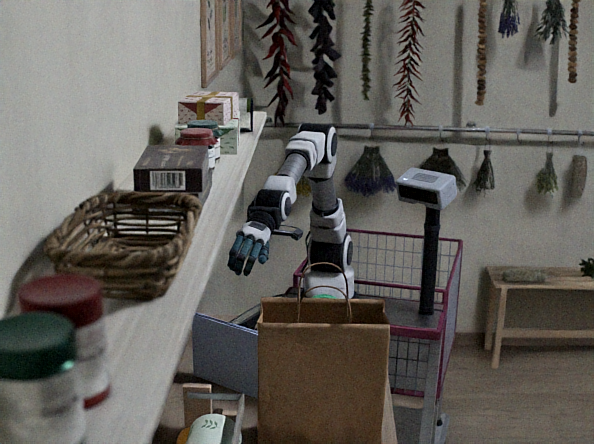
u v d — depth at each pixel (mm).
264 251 1770
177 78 2129
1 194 952
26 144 1032
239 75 3725
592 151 3956
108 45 1422
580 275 3995
